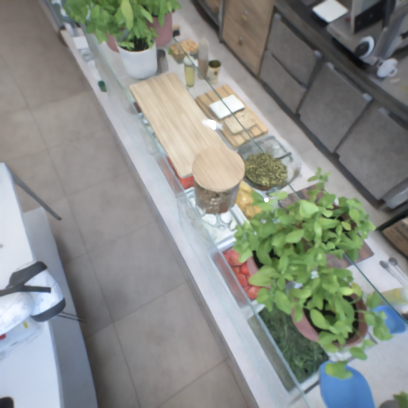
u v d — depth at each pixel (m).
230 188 0.764
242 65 3.399
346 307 0.624
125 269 2.211
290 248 0.710
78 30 2.108
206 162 0.795
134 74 1.171
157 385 1.869
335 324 0.605
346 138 2.477
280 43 2.642
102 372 1.899
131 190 2.549
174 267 2.227
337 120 2.414
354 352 0.593
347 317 0.629
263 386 1.113
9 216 1.590
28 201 2.470
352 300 0.697
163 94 1.134
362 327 0.660
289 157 1.632
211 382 1.883
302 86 2.624
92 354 1.944
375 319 0.641
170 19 1.230
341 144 2.554
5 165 1.748
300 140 2.877
